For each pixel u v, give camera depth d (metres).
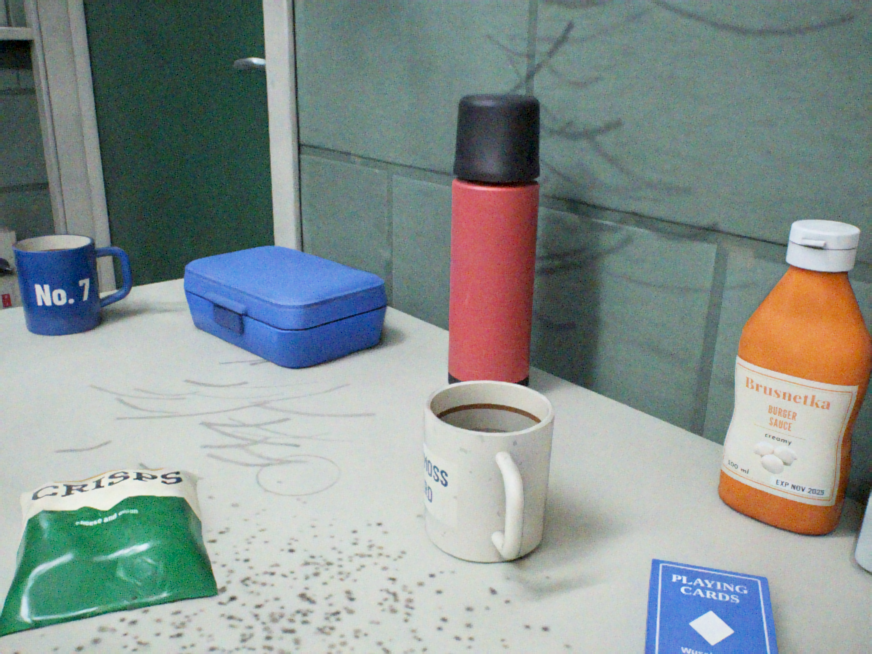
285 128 1.144
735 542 0.564
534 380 0.819
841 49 0.583
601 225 0.777
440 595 0.506
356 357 0.868
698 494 0.622
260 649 0.460
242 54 1.414
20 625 0.472
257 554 0.542
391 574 0.525
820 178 0.612
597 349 0.812
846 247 0.519
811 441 0.551
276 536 0.562
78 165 2.023
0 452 0.664
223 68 1.475
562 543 0.560
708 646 0.440
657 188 0.722
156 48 1.673
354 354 0.876
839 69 0.587
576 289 0.817
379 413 0.743
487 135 0.695
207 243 1.674
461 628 0.479
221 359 0.856
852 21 0.574
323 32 1.057
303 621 0.481
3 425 0.709
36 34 1.898
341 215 1.109
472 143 0.704
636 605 0.501
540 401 0.559
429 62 0.916
